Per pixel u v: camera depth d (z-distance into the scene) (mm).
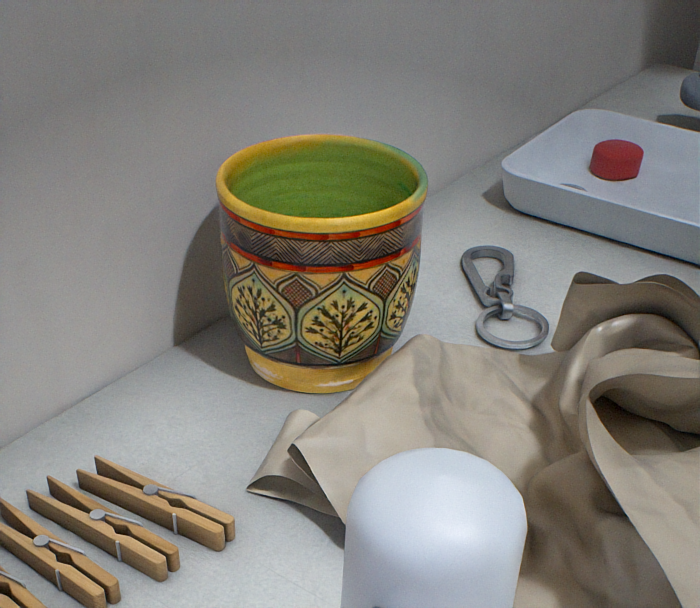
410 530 228
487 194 625
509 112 657
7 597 370
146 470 437
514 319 523
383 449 397
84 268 442
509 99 650
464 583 230
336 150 470
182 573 393
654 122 639
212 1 429
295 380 472
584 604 368
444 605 235
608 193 619
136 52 411
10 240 406
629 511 327
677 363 368
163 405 471
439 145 612
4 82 372
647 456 368
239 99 467
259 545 404
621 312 438
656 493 339
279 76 481
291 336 447
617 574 375
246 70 463
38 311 433
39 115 390
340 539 407
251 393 477
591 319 443
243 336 468
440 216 604
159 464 440
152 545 390
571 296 436
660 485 343
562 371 441
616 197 615
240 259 436
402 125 574
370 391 408
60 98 394
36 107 388
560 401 418
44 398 459
